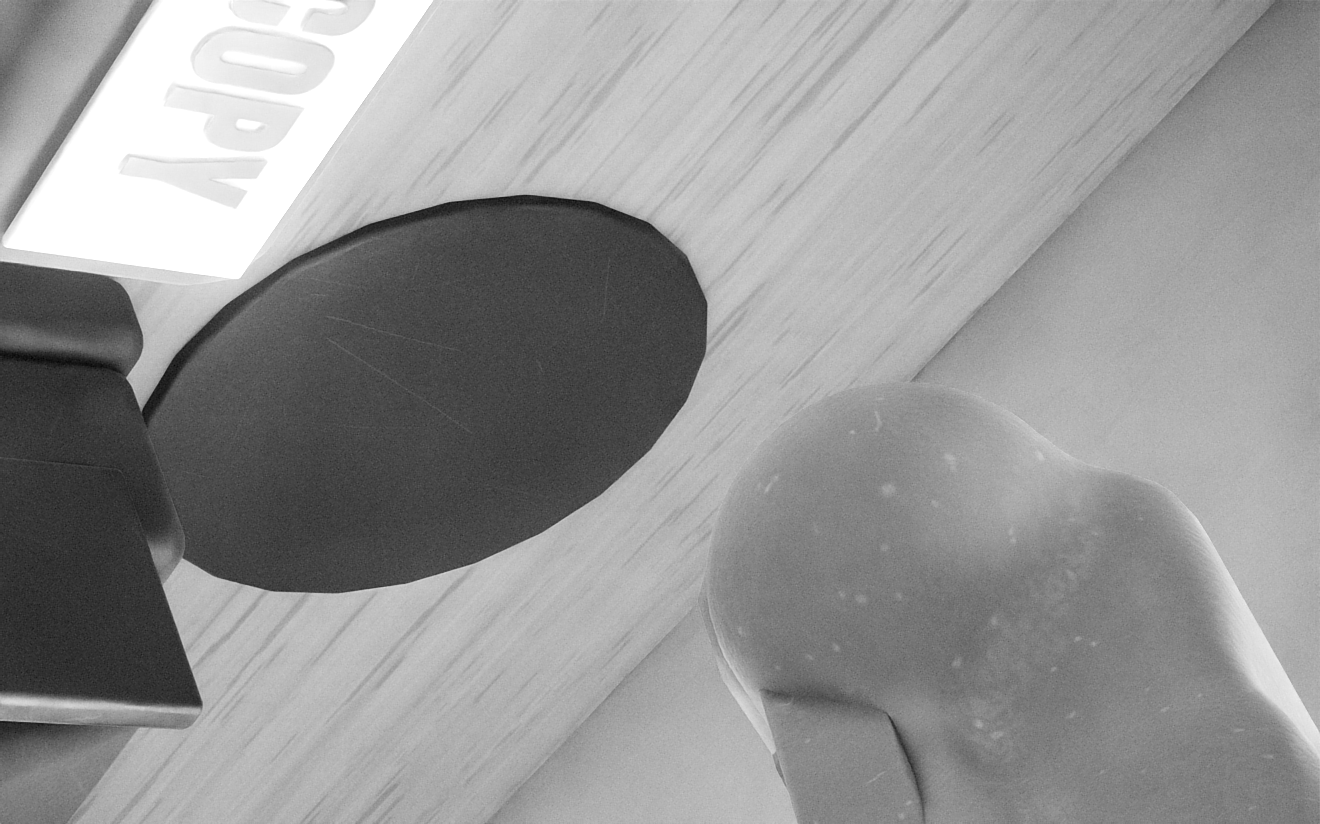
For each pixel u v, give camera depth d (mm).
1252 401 438
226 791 476
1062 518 172
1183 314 448
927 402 173
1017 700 168
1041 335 465
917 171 423
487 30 378
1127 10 413
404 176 392
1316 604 427
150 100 262
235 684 457
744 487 174
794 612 171
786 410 452
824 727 170
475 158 394
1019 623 170
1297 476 432
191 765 468
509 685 480
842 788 166
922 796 163
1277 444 435
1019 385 466
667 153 405
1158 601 168
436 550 446
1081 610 169
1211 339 444
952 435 171
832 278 434
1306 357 433
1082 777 161
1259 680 167
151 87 261
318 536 434
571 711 490
